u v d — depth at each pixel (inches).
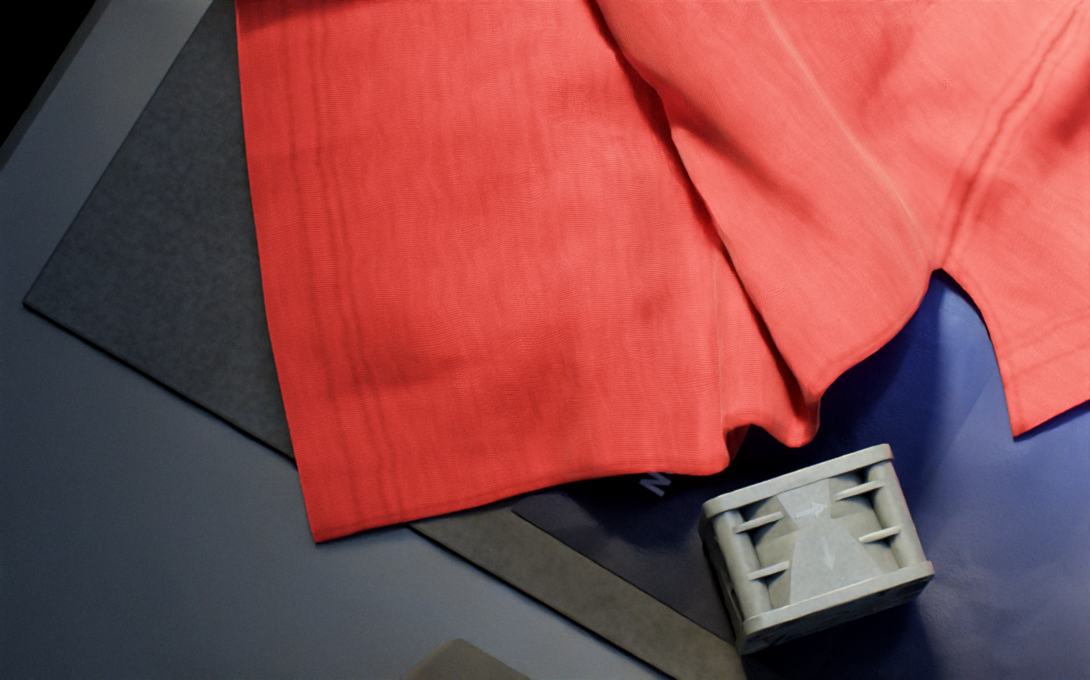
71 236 22.93
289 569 22.30
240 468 22.52
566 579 22.08
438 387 22.19
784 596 20.40
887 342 22.44
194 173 23.03
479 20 22.93
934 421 22.27
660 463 21.60
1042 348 22.28
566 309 21.79
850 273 21.09
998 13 22.52
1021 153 22.34
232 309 22.73
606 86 22.59
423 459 22.25
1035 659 21.77
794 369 20.97
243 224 22.90
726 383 21.40
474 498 22.17
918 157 22.51
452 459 22.20
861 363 22.41
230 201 22.96
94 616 22.27
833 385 22.37
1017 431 22.16
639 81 22.71
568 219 22.05
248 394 22.55
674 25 21.69
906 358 22.40
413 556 22.29
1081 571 21.93
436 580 22.24
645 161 22.57
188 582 22.31
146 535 22.41
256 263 22.82
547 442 22.12
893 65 22.46
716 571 21.82
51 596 22.32
